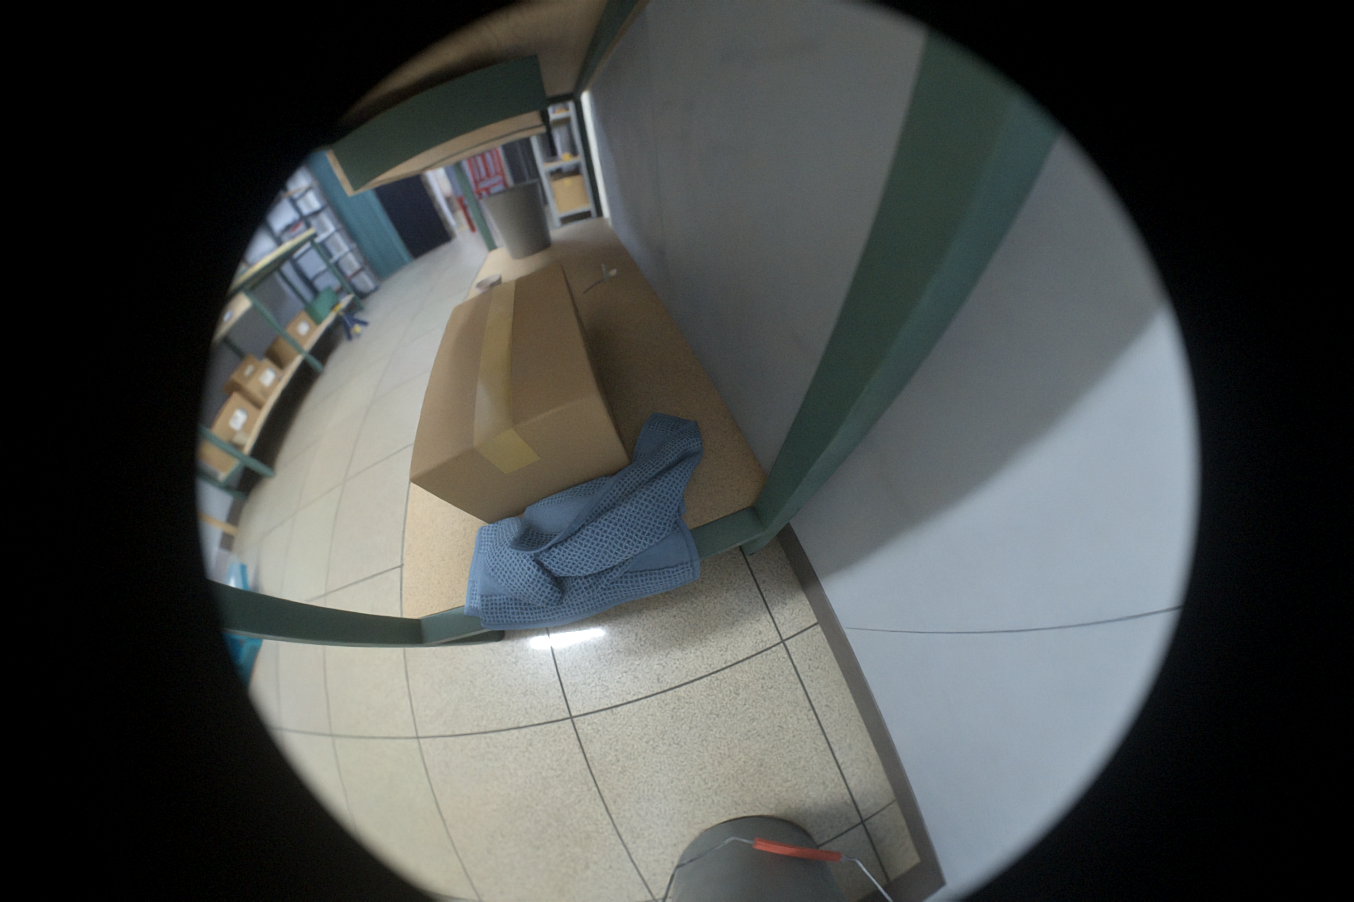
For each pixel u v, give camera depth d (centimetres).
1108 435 6.1
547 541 31.2
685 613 50.3
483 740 36.0
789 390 35.1
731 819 31.1
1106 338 5.1
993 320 10.4
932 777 21.1
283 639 9.8
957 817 15.3
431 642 27.6
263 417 60.4
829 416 16.4
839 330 12.9
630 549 31.8
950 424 15.7
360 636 18.5
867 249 9.1
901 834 25.0
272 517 55.6
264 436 77.0
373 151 17.0
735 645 47.3
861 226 15.5
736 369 48.8
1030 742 9.5
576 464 33.5
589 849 26.8
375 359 101.6
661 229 56.7
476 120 23.5
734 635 48.2
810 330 26.7
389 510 59.7
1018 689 11.7
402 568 52.1
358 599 46.6
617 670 45.1
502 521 34.6
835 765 35.1
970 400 13.7
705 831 29.6
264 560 45.9
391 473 65.8
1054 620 9.6
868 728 37.2
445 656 43.5
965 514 16.2
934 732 21.3
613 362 51.4
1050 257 6.1
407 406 80.0
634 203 69.2
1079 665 7.4
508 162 173.5
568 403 25.6
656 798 33.4
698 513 36.9
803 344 28.7
